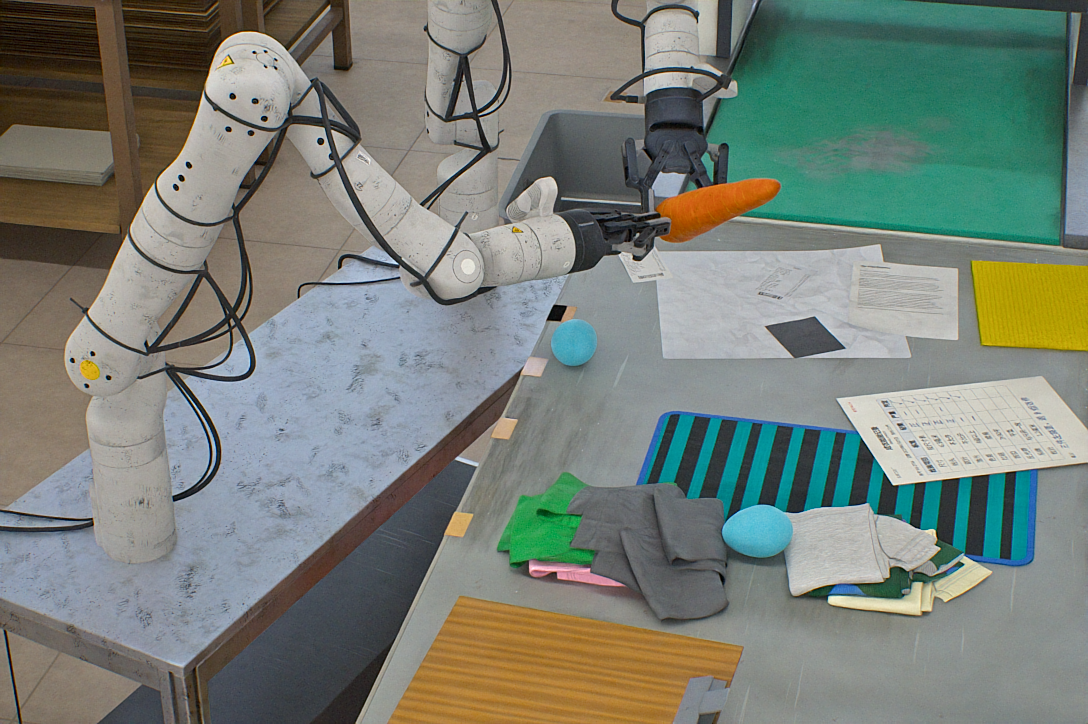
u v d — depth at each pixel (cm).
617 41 576.5
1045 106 344.2
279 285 452.1
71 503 270.3
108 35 411.0
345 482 274.0
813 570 228.7
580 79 552.8
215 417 288.6
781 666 218.0
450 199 311.8
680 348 276.7
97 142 463.0
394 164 506.6
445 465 286.5
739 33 370.0
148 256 232.6
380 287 321.7
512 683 215.5
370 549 321.6
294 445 282.1
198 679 244.2
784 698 213.5
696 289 291.2
